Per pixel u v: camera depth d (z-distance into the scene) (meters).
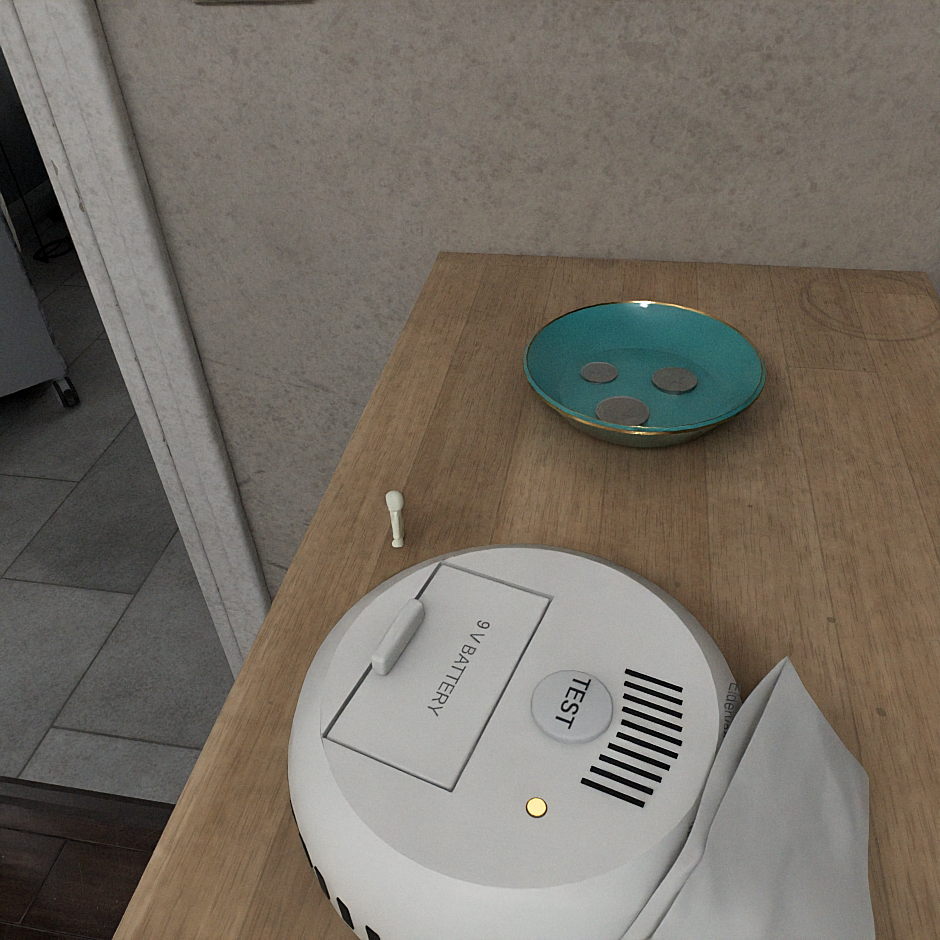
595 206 0.498
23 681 1.519
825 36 0.421
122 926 0.225
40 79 0.500
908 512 0.333
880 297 0.465
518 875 0.191
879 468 0.354
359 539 0.335
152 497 1.898
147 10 0.473
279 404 0.643
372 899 0.198
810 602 0.300
